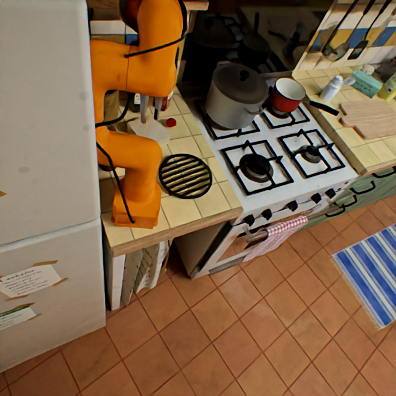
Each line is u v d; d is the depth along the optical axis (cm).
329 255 209.1
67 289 81.5
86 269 75.3
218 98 111.5
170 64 54.3
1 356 109.5
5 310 75.0
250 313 174.3
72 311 101.3
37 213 47.1
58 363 140.3
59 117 33.9
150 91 56.5
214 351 159.2
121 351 148.8
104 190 91.7
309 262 202.2
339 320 185.9
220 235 127.4
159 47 51.9
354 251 215.9
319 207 147.2
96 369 142.6
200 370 153.0
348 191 160.0
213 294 174.6
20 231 49.2
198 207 96.9
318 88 150.5
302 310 183.3
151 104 115.9
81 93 32.5
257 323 172.4
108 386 140.4
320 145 134.7
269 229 120.3
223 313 170.5
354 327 186.0
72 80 30.8
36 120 32.9
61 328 114.1
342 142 134.3
